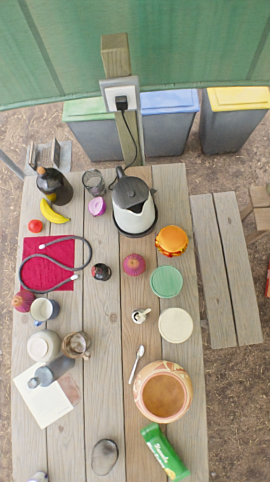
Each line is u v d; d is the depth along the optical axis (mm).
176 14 601
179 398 765
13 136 2040
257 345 1469
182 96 1350
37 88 832
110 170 1030
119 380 822
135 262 821
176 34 659
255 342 1081
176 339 740
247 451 1312
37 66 742
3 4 541
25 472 761
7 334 1623
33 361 862
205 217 1253
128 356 840
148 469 737
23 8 559
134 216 781
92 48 696
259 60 737
